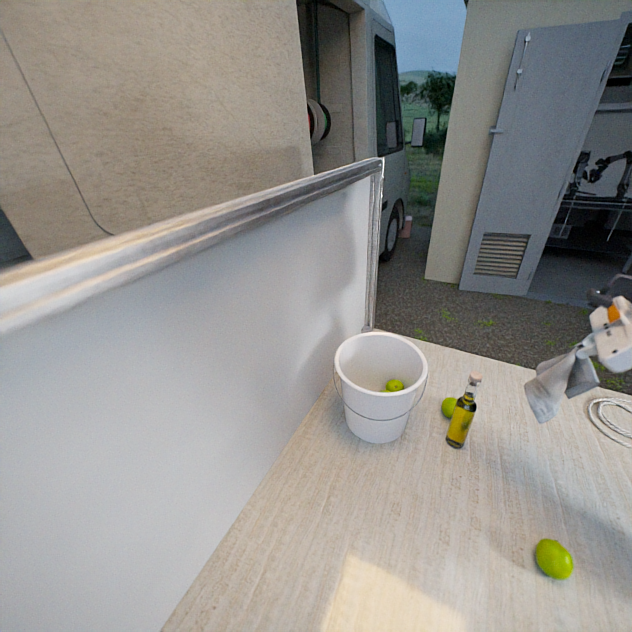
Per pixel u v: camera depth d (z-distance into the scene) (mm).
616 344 535
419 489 821
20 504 342
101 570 455
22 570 359
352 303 1215
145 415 463
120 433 432
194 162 906
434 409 1045
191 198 917
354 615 616
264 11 1060
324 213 834
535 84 2211
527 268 2899
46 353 332
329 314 1027
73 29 611
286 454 922
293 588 655
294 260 749
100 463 416
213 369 576
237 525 763
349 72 2224
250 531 750
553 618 602
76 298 312
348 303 1173
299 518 771
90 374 378
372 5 2085
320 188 724
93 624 463
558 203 2596
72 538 404
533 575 660
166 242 388
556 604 619
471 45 2355
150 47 746
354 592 646
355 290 1213
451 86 38838
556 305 2908
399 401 818
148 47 741
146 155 778
